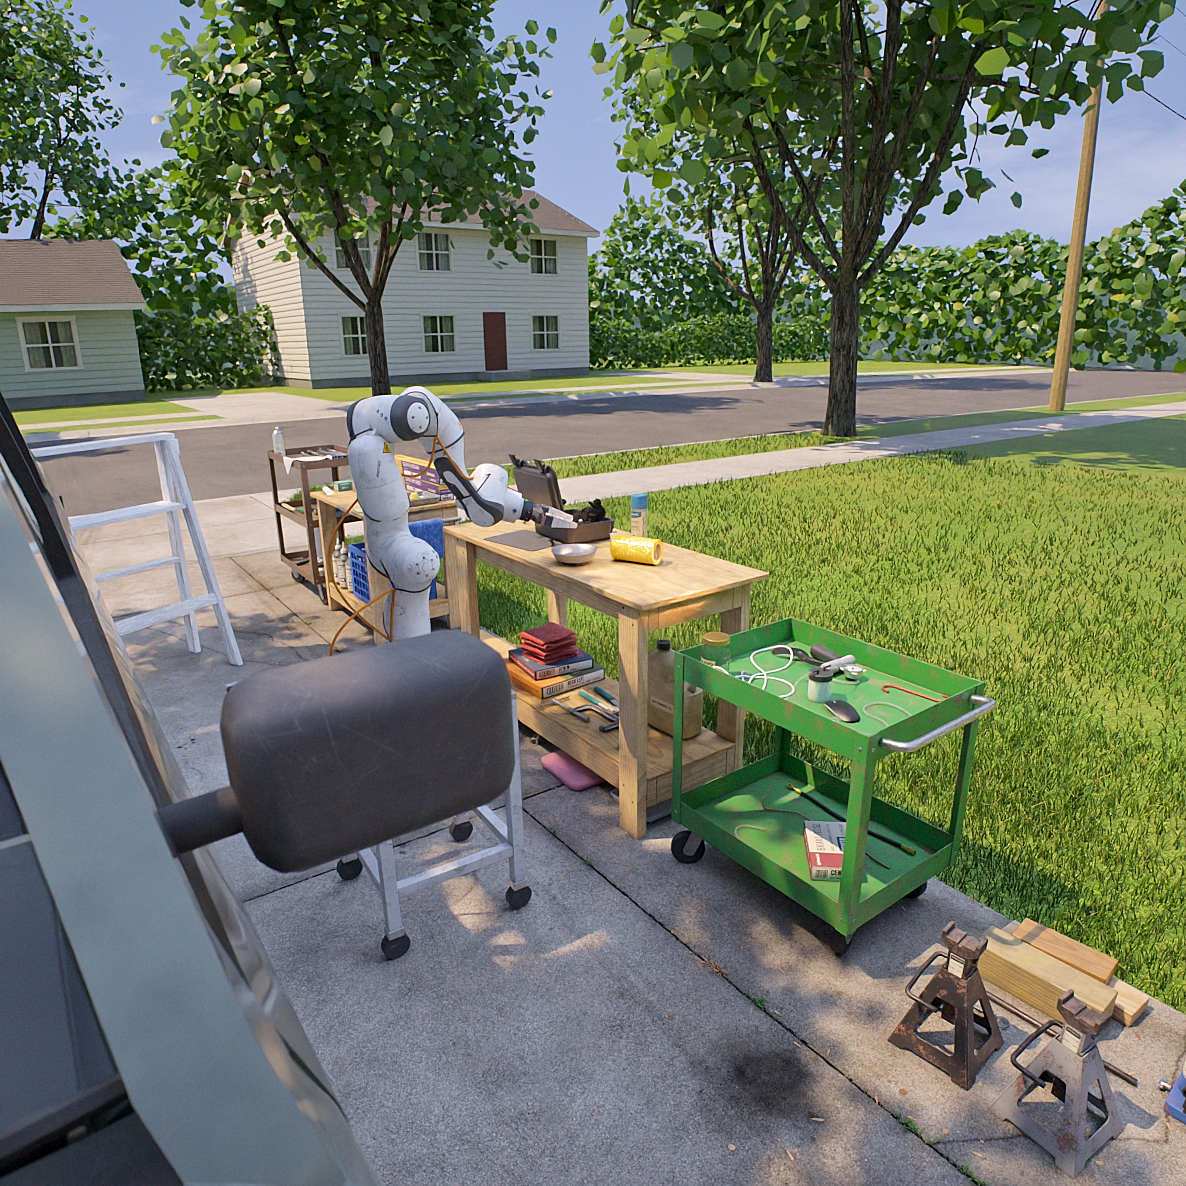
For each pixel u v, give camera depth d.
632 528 2.846
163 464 3.747
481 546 2.912
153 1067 0.356
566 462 9.800
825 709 2.015
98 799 0.416
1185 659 3.794
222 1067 0.363
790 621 2.462
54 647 0.457
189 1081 0.356
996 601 4.556
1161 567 5.254
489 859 2.099
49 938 0.485
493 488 2.162
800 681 2.180
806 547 5.686
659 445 11.121
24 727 0.428
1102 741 3.002
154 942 0.385
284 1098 0.362
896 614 4.381
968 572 5.153
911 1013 1.723
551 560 2.657
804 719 1.871
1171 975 1.903
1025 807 2.584
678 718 2.249
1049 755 2.953
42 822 0.404
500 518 2.173
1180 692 3.415
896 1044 1.740
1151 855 2.345
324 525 4.496
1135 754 2.899
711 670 2.103
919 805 2.660
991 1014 1.706
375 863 2.064
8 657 0.448
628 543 2.590
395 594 1.936
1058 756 2.927
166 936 0.388
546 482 2.725
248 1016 0.393
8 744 0.421
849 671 2.161
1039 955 1.868
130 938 0.384
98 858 0.401
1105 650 3.815
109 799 0.418
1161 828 2.455
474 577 3.127
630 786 2.470
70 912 0.384
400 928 1.998
